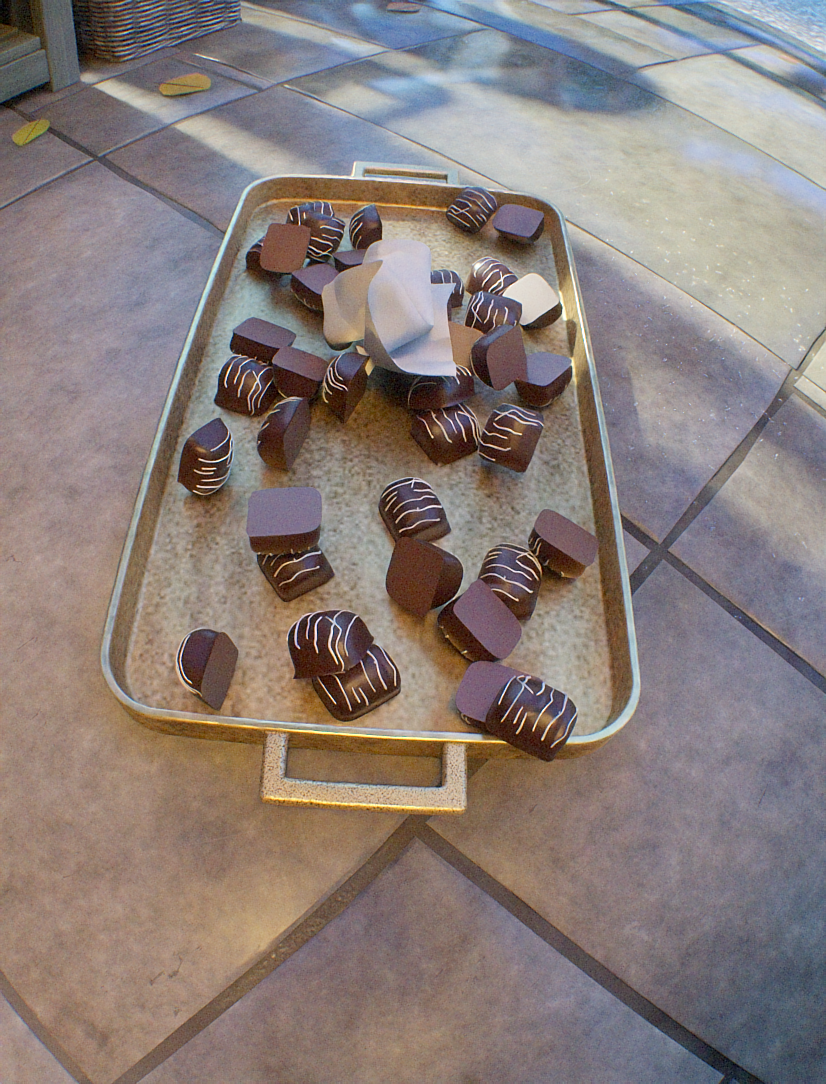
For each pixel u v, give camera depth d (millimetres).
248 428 459
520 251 589
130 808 331
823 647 419
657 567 441
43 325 504
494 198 579
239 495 431
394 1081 272
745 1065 280
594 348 539
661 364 539
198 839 328
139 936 296
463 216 580
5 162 646
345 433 464
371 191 599
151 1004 278
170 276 543
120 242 566
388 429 469
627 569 400
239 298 525
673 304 584
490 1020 293
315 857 331
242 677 371
